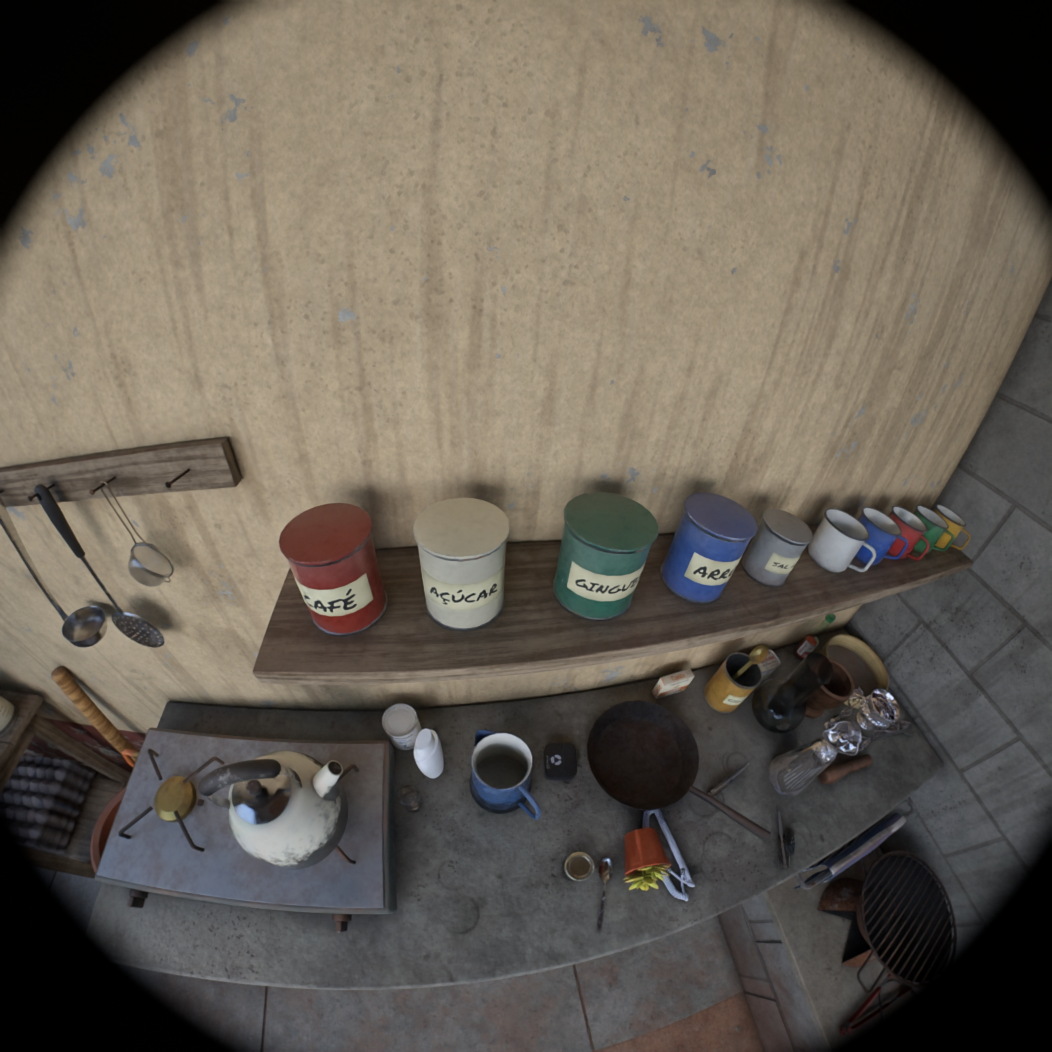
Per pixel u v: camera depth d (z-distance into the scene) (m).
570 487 0.502
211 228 0.235
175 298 0.261
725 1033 0.586
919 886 0.500
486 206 0.287
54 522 0.303
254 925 0.369
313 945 0.371
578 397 0.427
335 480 0.431
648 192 0.294
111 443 0.321
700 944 0.831
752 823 0.541
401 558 0.490
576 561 0.400
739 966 0.735
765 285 0.367
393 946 0.399
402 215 0.278
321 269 0.290
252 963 0.321
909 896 0.526
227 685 0.652
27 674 0.530
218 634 0.554
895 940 0.466
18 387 0.237
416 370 0.374
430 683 0.738
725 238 0.330
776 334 0.409
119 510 0.374
